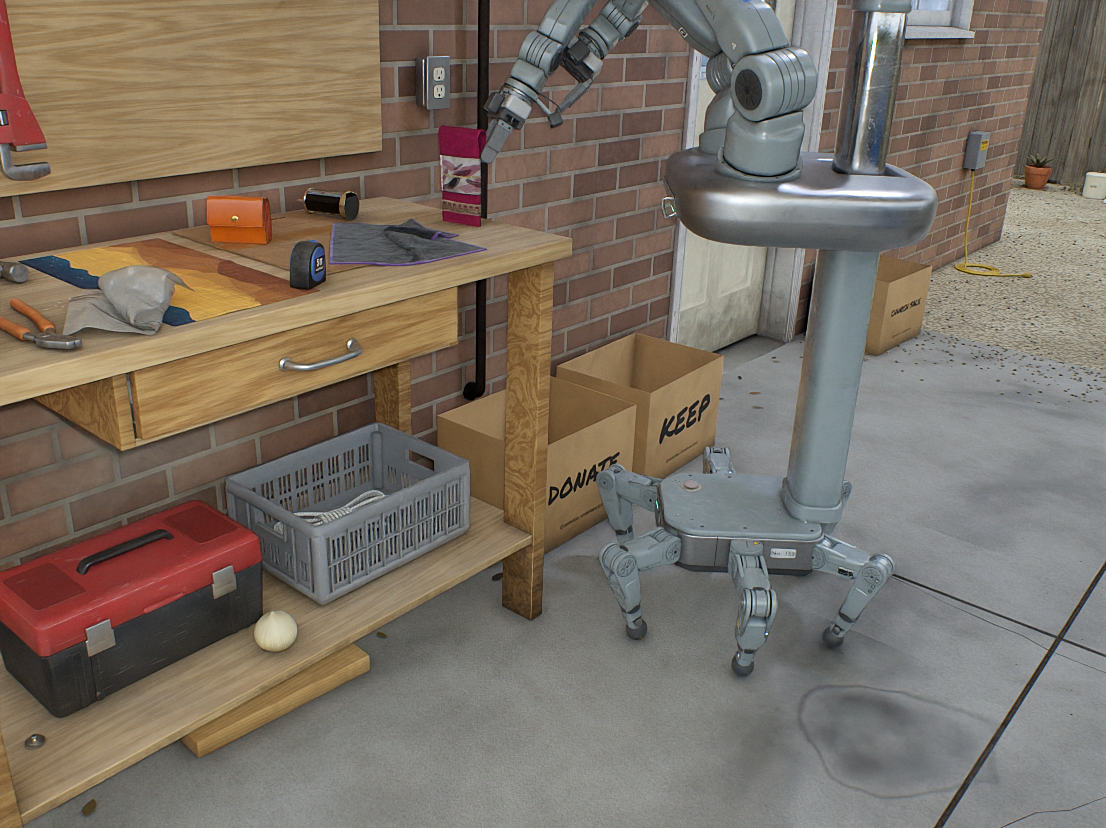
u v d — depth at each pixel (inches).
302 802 67.45
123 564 65.16
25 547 72.78
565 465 96.96
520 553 86.32
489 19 91.02
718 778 70.94
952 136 196.29
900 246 70.46
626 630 85.59
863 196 67.87
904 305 160.01
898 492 113.65
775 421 131.58
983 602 93.12
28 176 62.77
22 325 52.92
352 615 73.00
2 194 64.14
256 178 79.29
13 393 46.68
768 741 74.68
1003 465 121.33
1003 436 129.59
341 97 82.35
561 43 75.80
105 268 63.54
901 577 96.95
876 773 71.87
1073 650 86.50
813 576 96.42
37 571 63.84
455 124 94.11
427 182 93.41
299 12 77.16
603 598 91.71
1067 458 123.87
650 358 125.72
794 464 85.19
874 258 76.18
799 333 165.95
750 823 67.12
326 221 77.68
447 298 68.06
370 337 63.65
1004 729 77.16
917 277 160.81
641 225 122.17
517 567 87.08
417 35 87.73
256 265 65.65
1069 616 91.38
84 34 65.32
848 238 69.00
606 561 81.11
